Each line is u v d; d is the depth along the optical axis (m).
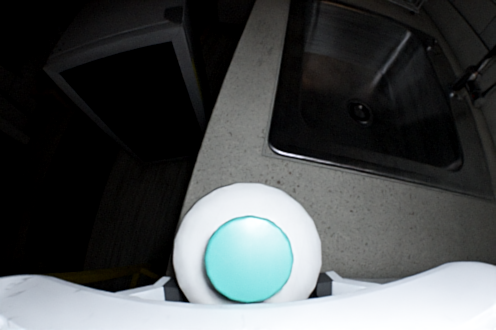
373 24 0.455
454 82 0.321
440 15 0.446
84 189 1.149
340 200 0.244
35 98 1.229
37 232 1.007
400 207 0.240
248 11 1.529
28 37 0.986
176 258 0.087
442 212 0.235
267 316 0.051
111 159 1.234
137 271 0.782
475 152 0.276
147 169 1.220
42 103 1.297
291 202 0.098
